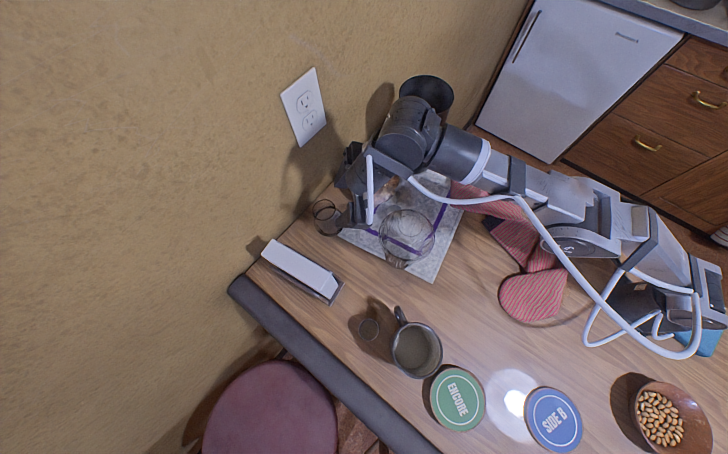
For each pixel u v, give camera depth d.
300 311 0.543
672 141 1.261
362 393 0.477
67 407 0.393
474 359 0.508
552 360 0.506
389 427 0.457
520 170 0.323
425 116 0.312
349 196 0.646
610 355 0.509
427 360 0.488
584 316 0.537
